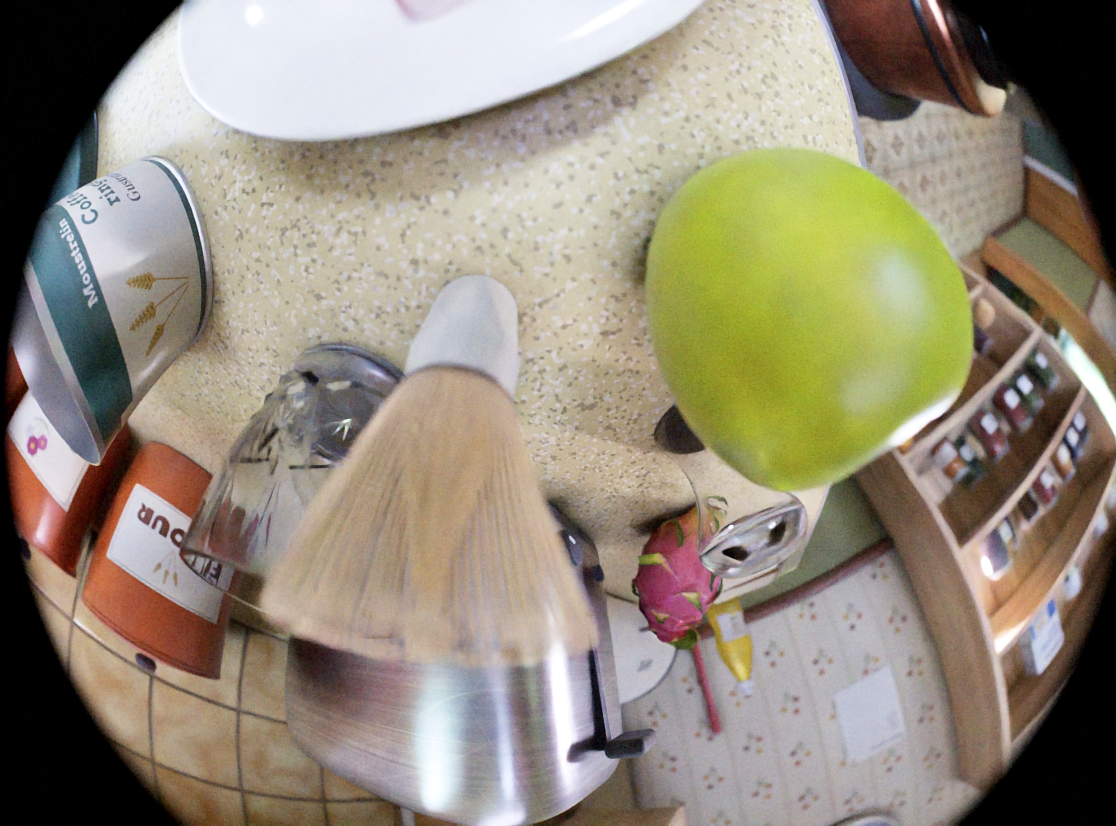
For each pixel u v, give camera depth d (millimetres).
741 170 50
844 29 96
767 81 61
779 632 723
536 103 70
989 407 511
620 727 154
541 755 92
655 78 65
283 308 99
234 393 119
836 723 443
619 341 135
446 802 69
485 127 73
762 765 473
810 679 580
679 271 63
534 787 80
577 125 76
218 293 84
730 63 58
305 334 109
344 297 103
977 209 640
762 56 54
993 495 448
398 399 58
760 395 51
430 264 102
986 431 440
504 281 111
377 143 69
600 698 141
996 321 519
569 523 220
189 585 106
